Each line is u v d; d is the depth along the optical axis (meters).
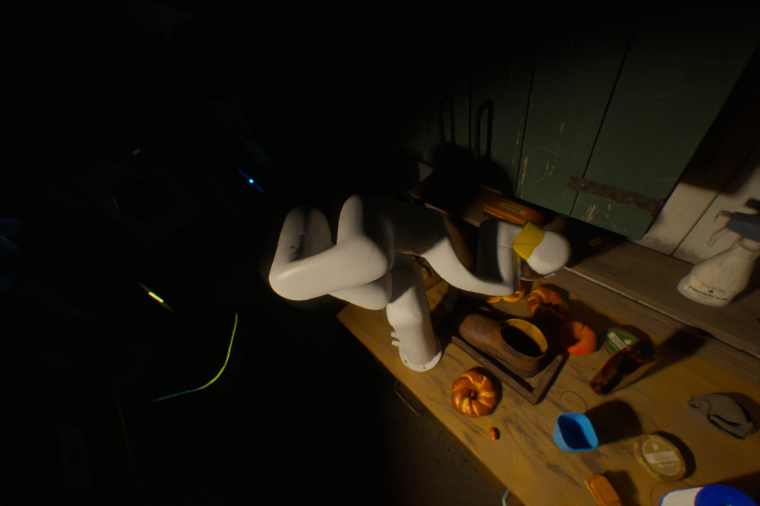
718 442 0.632
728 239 0.562
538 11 0.353
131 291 1.301
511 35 0.388
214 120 2.992
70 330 1.777
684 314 0.570
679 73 0.303
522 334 0.779
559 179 0.466
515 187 0.536
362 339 0.942
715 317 0.556
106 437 1.546
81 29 2.505
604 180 0.419
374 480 1.395
